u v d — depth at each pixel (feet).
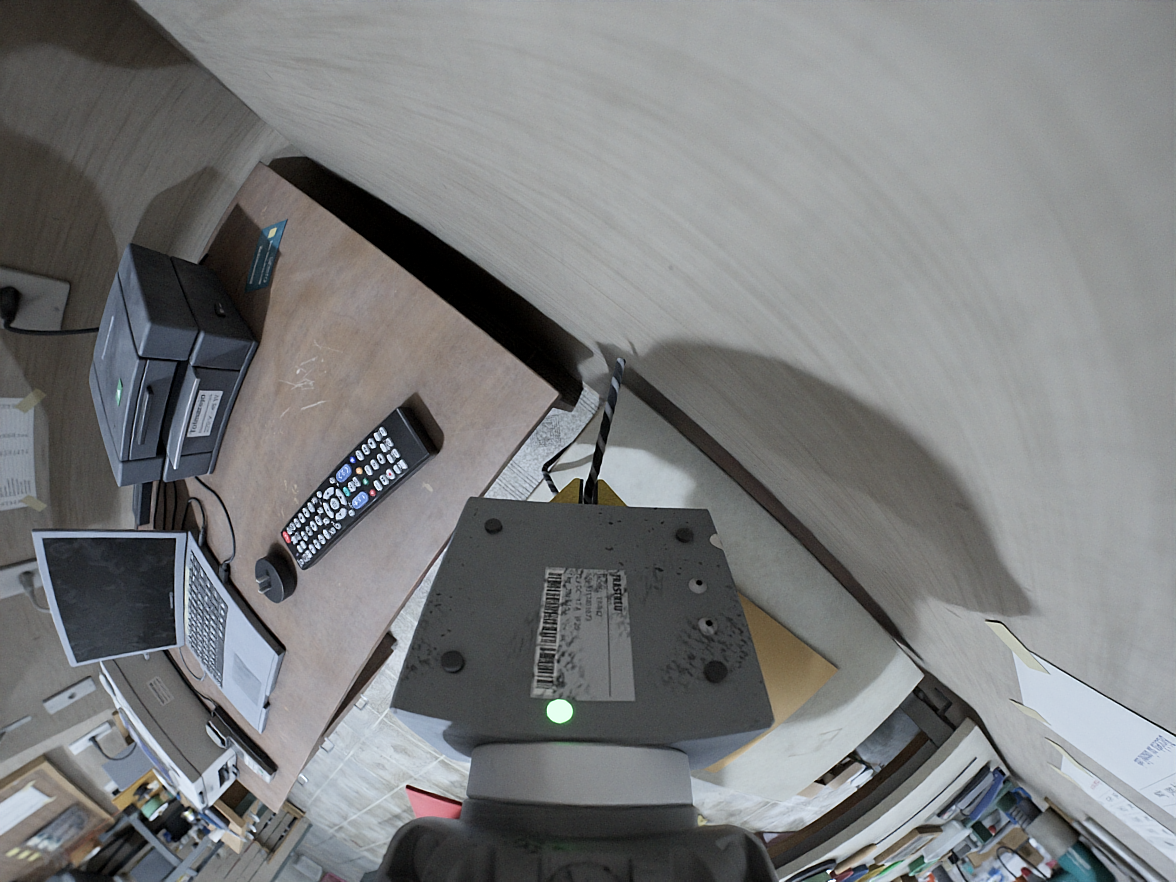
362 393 0.880
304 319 0.858
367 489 0.835
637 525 0.420
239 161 0.689
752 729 0.216
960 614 0.347
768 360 0.326
